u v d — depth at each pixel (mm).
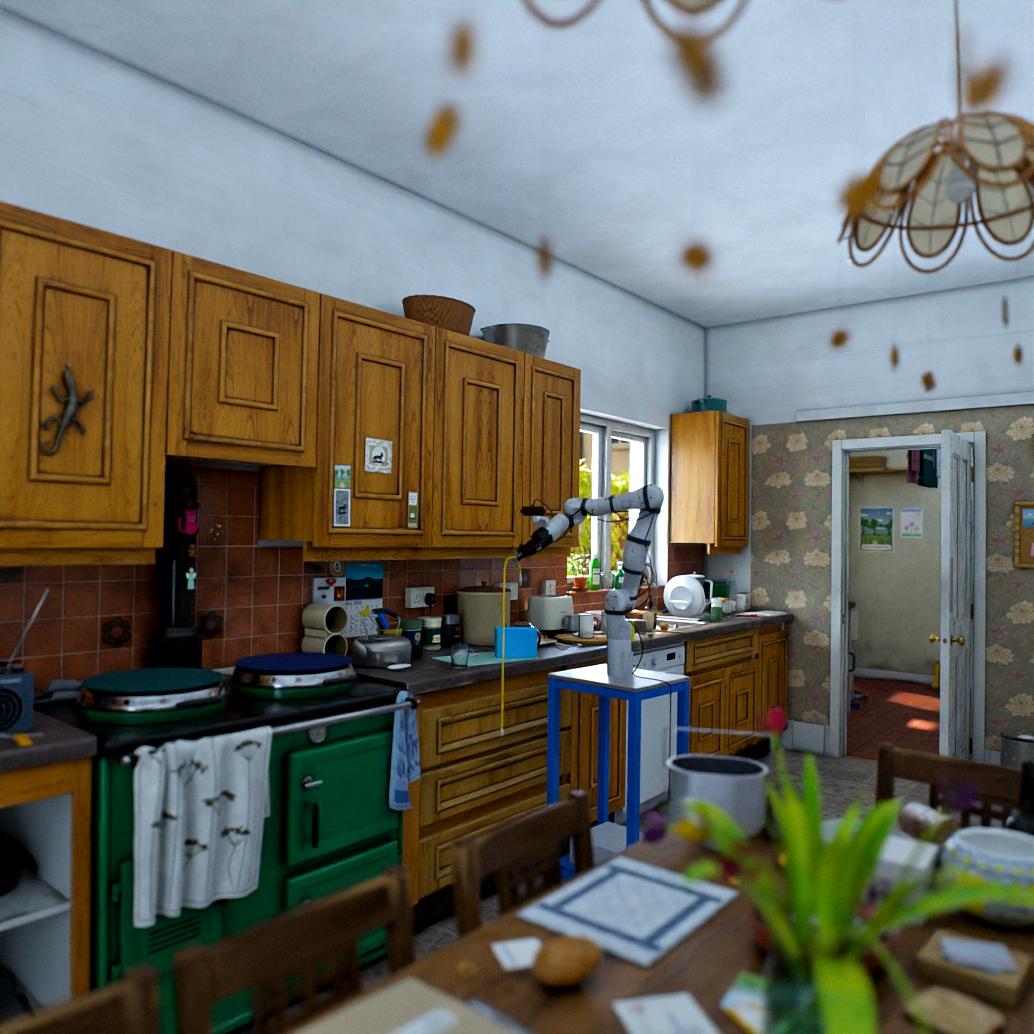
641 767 3917
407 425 3103
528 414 3683
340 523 2847
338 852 2449
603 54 2528
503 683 2974
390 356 3037
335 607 3072
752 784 1647
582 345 4634
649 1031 1054
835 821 1763
